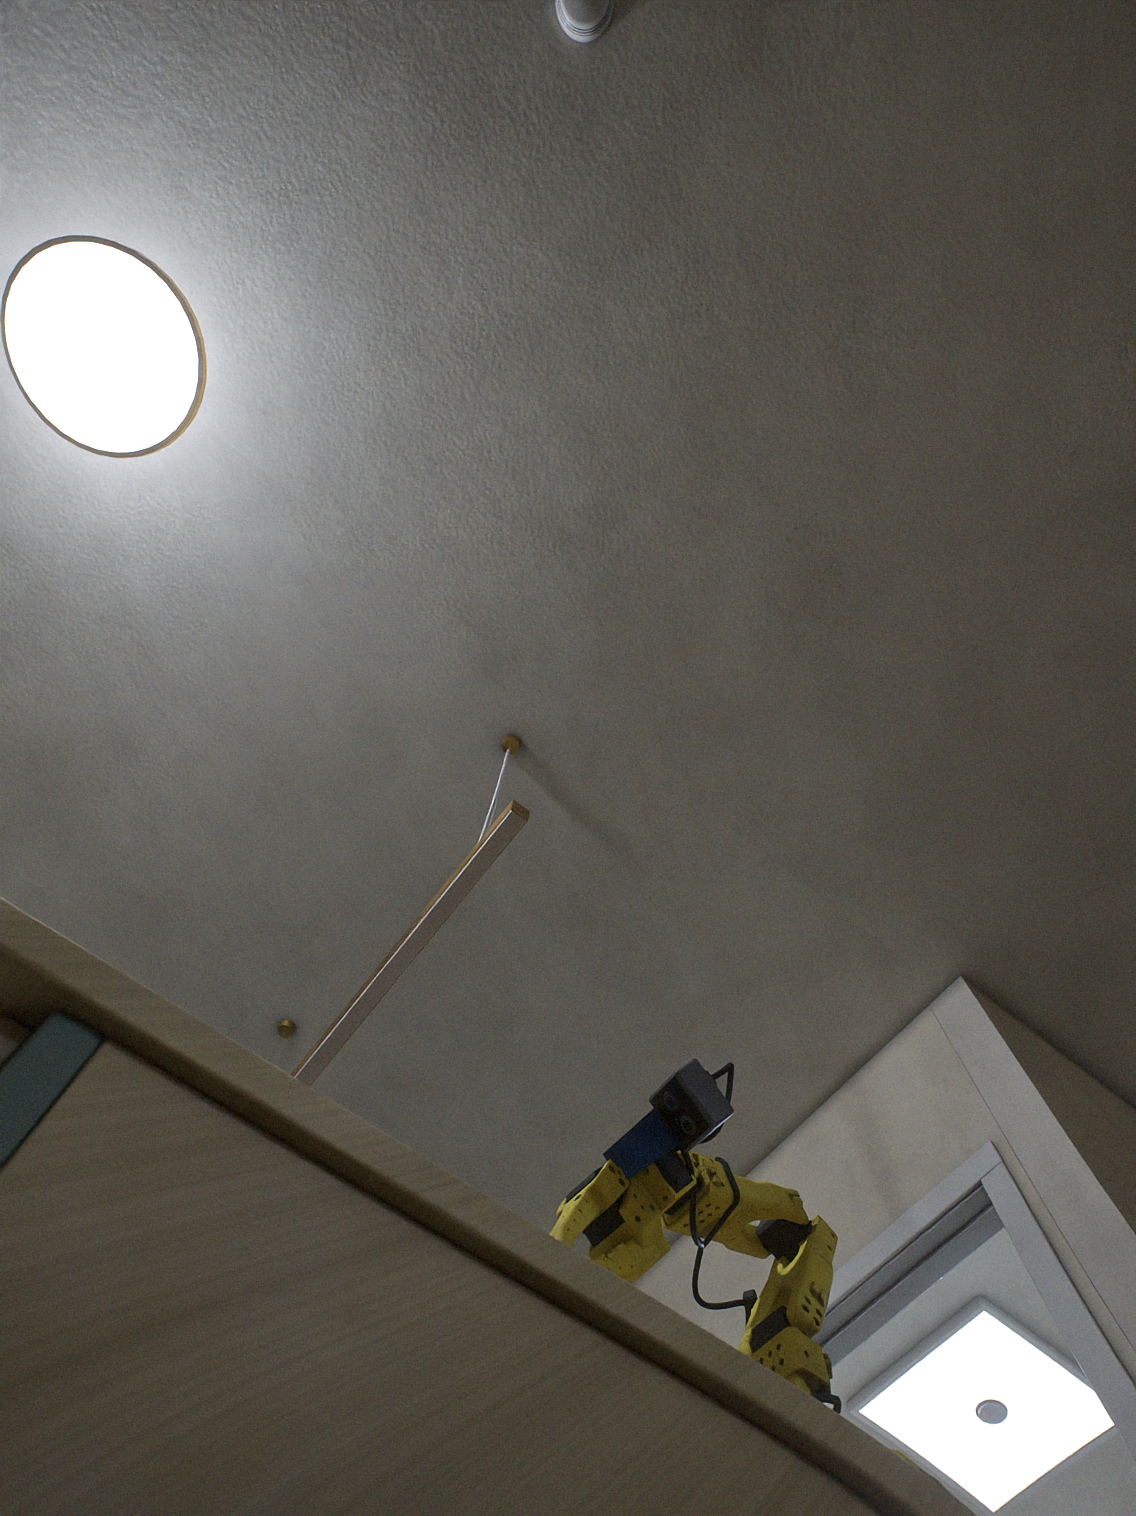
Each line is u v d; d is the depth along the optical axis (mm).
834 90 1829
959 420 2028
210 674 2250
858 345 1980
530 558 2142
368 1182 395
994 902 2426
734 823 2362
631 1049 2603
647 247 1924
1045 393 2007
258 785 2347
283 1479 291
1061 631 2181
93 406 1969
